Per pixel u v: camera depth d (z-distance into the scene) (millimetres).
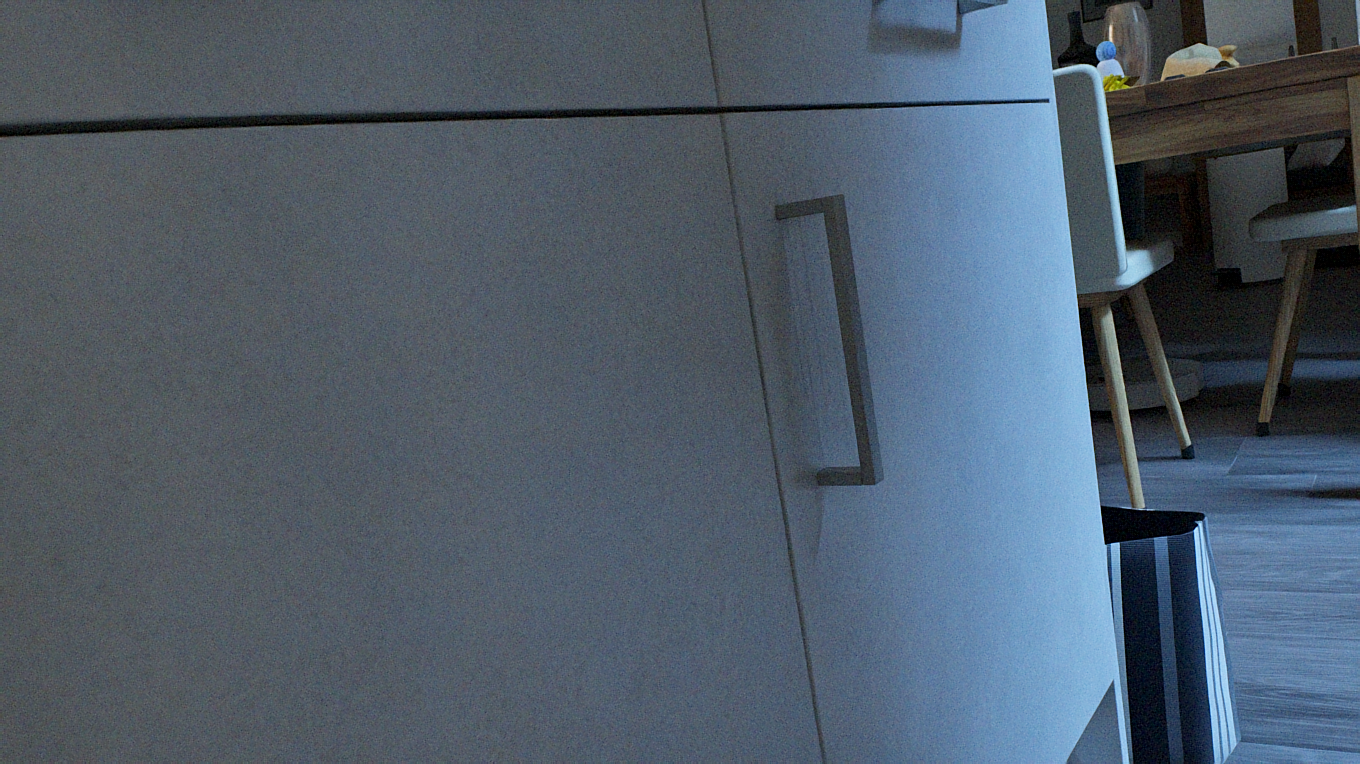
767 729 581
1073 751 1184
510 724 427
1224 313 4151
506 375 434
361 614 373
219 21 338
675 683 516
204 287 331
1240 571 1724
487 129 431
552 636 449
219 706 329
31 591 286
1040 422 978
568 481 461
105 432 305
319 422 362
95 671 299
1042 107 1021
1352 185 5512
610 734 476
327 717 360
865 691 676
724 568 555
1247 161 4646
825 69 669
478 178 426
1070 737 1006
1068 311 1061
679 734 517
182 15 328
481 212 427
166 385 320
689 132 546
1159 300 4761
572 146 473
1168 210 6933
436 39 412
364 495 376
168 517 319
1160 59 6763
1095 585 1094
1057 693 981
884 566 706
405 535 389
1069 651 1015
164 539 317
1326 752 1194
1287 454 2283
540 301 452
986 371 873
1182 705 1184
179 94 327
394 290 390
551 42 465
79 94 302
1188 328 3957
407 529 390
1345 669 1365
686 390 534
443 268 409
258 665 340
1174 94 1951
